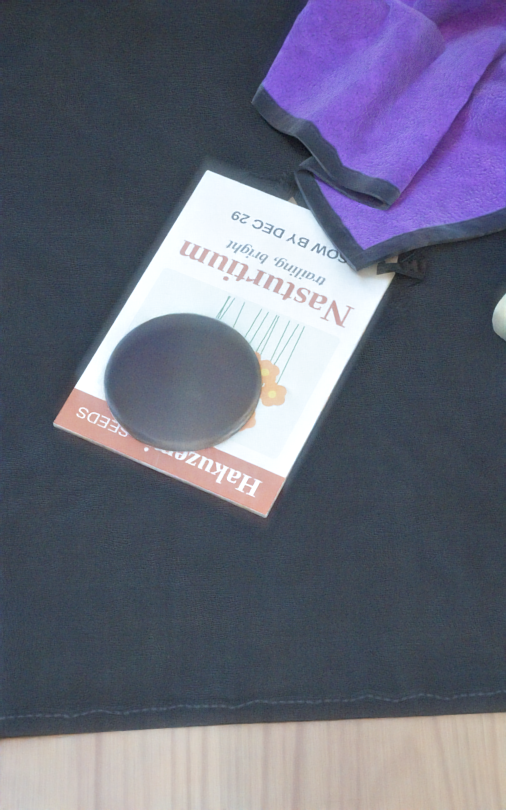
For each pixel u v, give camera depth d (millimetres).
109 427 659
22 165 717
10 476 650
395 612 627
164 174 718
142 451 654
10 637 620
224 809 595
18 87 736
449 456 657
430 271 694
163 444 652
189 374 663
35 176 714
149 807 596
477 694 613
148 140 726
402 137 712
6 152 720
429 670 617
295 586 632
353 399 668
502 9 742
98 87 738
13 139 723
